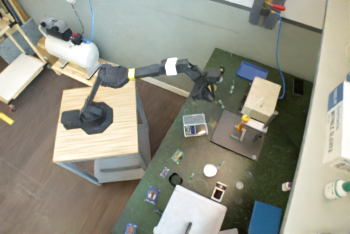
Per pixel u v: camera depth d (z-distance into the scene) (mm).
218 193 909
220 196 903
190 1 1198
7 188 1713
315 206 410
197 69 803
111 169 1551
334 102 496
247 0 1030
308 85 1186
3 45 2093
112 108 1191
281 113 1102
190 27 1364
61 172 1774
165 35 1539
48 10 1993
